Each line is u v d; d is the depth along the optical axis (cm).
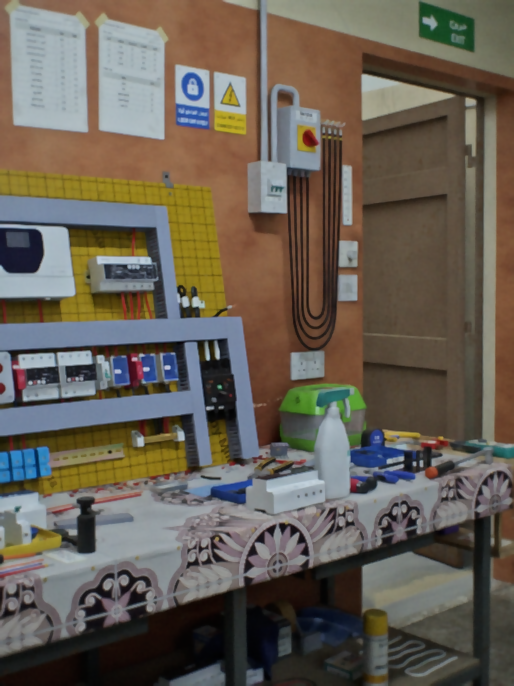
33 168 227.6
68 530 183.2
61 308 225.3
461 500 232.8
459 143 389.2
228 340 250.9
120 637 170.6
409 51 322.3
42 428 210.3
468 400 439.1
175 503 206.0
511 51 364.3
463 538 268.6
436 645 259.8
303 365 291.5
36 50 226.8
